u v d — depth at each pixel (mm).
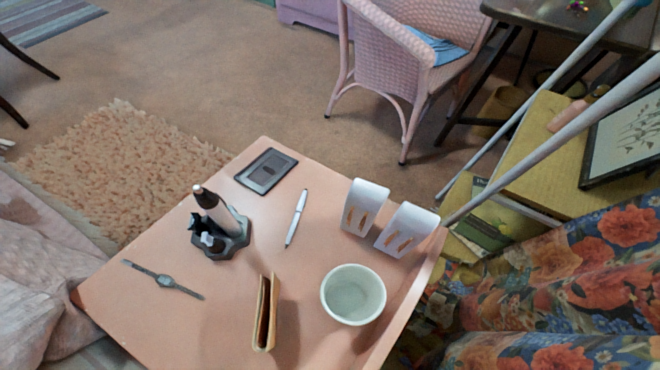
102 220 1101
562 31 588
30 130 1382
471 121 1200
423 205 1207
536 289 413
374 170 1298
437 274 797
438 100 1558
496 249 808
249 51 1759
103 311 397
